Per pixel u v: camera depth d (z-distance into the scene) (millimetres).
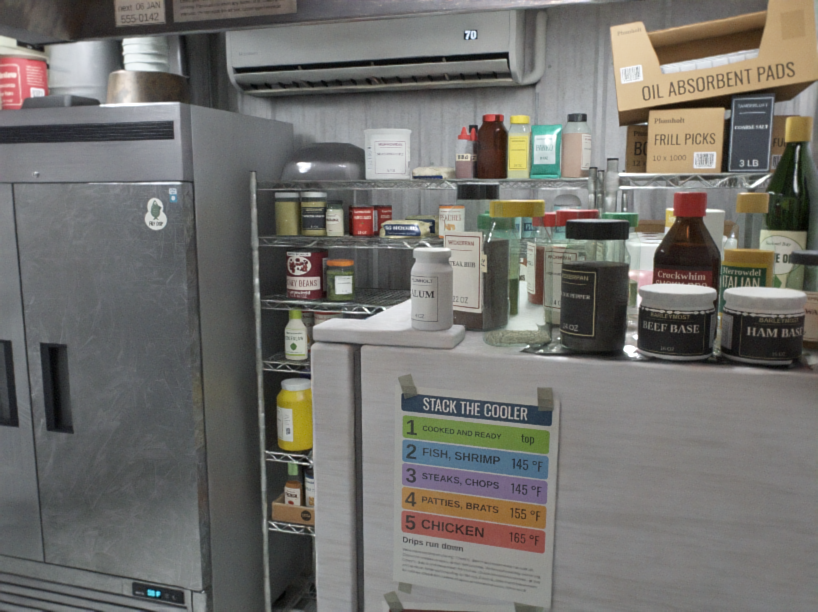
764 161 1739
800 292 892
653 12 2672
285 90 2979
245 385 2796
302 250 2754
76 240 2518
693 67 1756
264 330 2918
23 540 2797
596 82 2755
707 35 1962
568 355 930
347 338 1000
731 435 867
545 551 954
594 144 2789
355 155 2678
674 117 1776
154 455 2555
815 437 840
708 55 2003
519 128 2873
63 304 2575
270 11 893
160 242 2420
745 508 875
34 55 2891
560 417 925
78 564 2733
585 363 906
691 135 1770
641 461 903
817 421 837
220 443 2645
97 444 2622
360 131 3069
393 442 999
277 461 3074
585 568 944
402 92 2988
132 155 2402
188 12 926
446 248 992
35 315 2619
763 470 862
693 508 893
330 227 2634
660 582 918
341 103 3075
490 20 2610
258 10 898
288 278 2715
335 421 1020
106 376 2566
